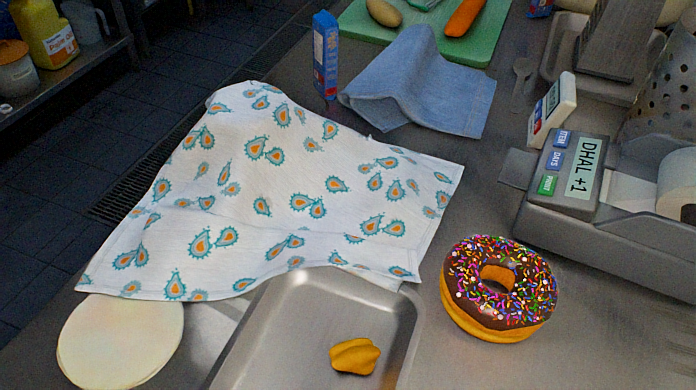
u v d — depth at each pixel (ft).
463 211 1.805
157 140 6.356
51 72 6.271
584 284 1.606
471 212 1.803
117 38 6.898
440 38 2.579
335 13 2.811
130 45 7.064
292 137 1.740
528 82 2.405
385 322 1.478
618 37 2.299
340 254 1.582
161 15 8.602
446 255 1.504
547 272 1.462
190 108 6.838
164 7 8.805
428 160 1.975
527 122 2.186
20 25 5.886
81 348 1.371
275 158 1.720
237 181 1.637
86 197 5.634
